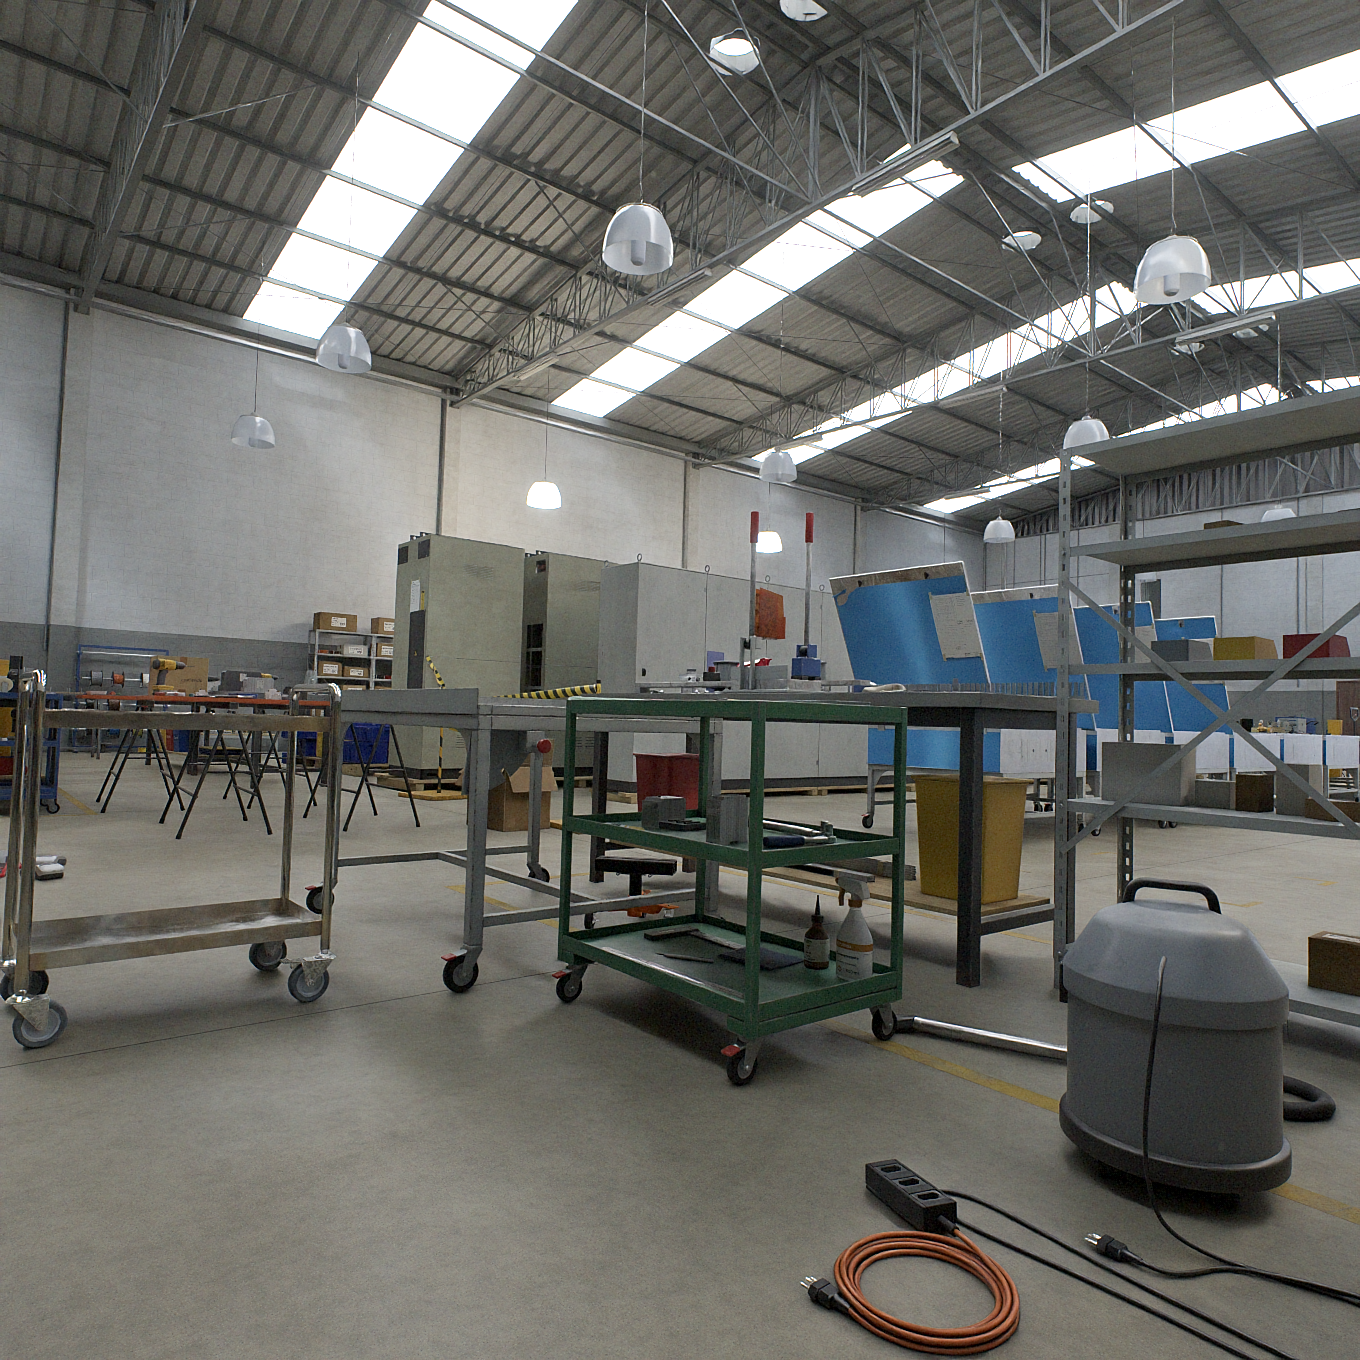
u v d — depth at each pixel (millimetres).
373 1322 1140
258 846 4987
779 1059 2069
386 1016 2281
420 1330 1128
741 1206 1438
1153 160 11997
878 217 13605
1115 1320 1187
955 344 17443
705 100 11141
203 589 14917
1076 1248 1336
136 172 10092
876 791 10448
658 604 8315
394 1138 1632
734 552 22294
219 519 15084
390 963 2760
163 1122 1668
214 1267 1242
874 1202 1462
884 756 6615
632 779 8101
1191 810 2491
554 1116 1741
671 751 8382
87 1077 1858
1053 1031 2316
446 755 8712
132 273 13832
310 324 15510
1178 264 7393
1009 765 5966
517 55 10333
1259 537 2523
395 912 3458
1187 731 7630
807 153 12139
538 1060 2020
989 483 25178
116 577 14154
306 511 15960
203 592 14917
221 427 15126
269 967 2642
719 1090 1886
